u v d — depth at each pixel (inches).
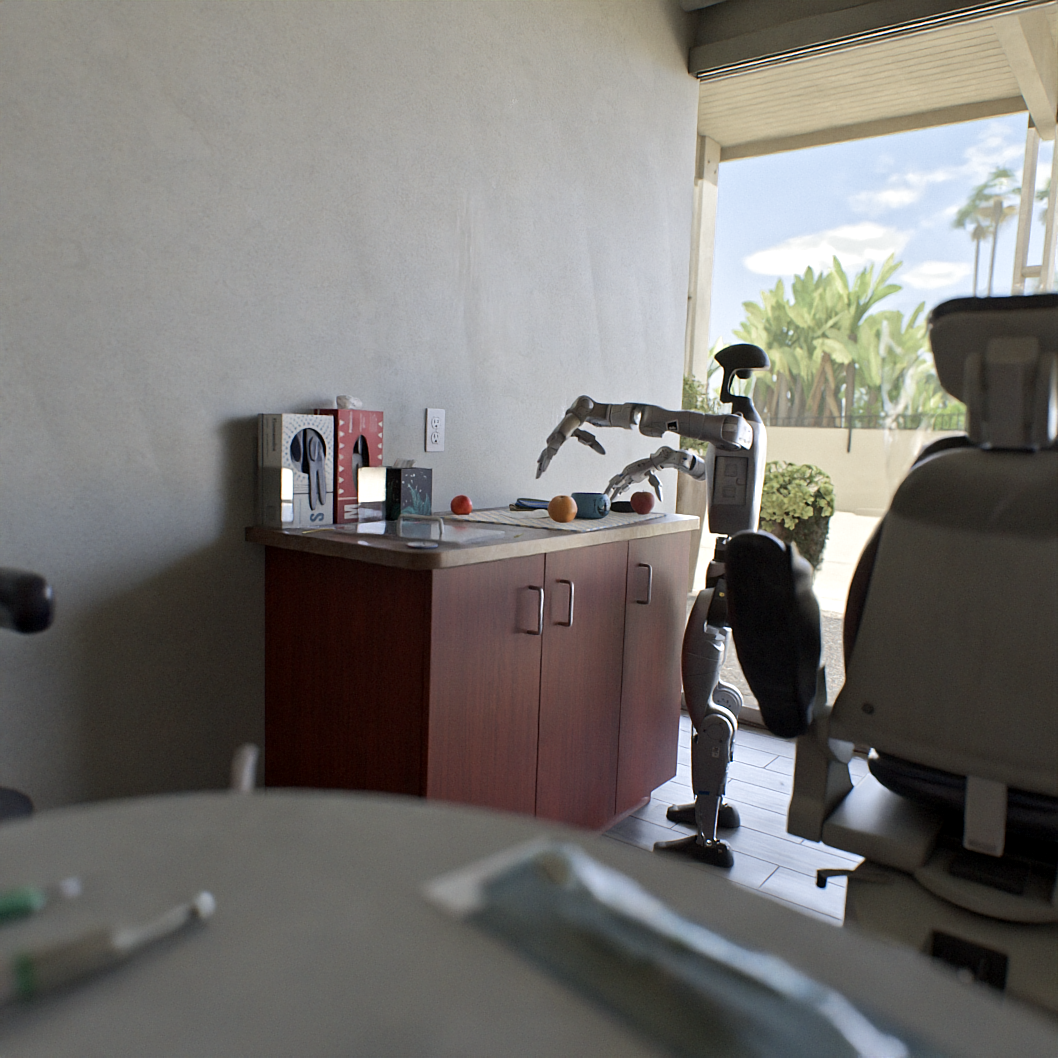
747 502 84.29
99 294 60.97
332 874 18.48
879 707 49.85
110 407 62.39
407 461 82.49
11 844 19.27
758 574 49.10
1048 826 50.56
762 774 111.18
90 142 59.47
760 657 52.03
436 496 90.97
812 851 90.77
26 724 59.88
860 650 49.86
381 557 62.88
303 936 16.21
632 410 82.86
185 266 65.93
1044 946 47.84
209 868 18.55
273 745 75.52
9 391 56.92
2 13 54.44
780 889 82.86
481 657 68.27
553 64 99.60
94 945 14.69
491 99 91.73
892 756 54.08
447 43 85.74
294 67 71.92
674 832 93.99
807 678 52.94
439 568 61.92
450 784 66.74
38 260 57.55
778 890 82.66
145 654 66.44
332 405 78.65
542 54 97.82
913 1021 14.44
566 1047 13.53
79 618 62.10
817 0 115.40
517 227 97.30
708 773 85.85
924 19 106.85
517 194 96.73
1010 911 49.01
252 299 70.90
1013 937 48.62
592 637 81.45
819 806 57.22
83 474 61.32
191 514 68.39
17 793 43.02
